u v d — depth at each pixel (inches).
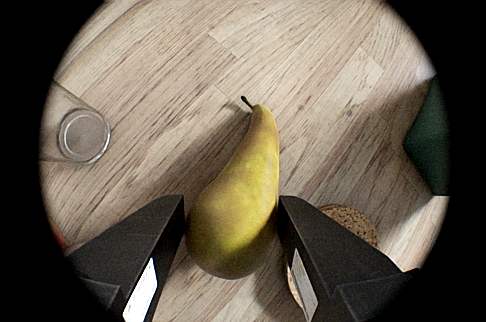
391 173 7.17
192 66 6.47
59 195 5.26
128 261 2.37
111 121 5.83
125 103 5.97
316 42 7.38
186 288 5.56
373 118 7.34
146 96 6.10
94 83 5.88
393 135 7.41
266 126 5.37
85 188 5.45
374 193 6.93
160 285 2.86
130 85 6.06
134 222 3.27
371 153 7.12
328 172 6.74
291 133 6.70
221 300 5.66
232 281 5.79
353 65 7.53
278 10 7.32
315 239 3.06
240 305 5.72
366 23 8.05
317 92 7.07
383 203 6.95
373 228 6.25
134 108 6.00
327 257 2.65
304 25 7.41
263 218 3.97
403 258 6.83
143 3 6.50
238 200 3.97
